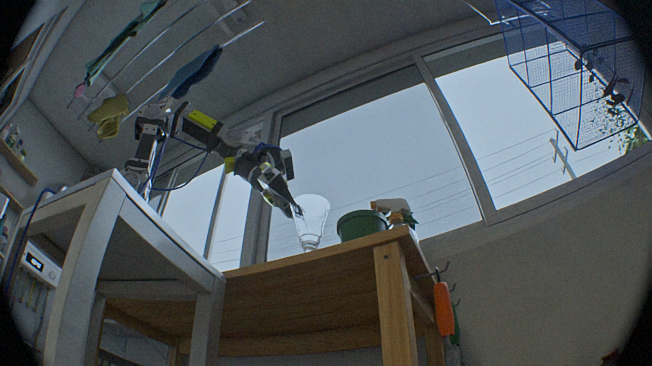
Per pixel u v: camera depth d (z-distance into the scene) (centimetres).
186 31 170.5
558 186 83.8
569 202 76.7
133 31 114.6
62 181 214.9
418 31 176.4
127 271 55.5
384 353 38.1
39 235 45.2
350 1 162.9
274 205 80.0
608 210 66.2
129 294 57.0
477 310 74.9
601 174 75.3
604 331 47.9
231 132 79.2
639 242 53.1
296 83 204.0
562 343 54.7
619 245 58.1
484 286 78.1
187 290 53.4
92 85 188.8
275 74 200.3
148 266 52.6
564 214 75.7
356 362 81.8
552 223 76.7
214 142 79.5
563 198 80.0
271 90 209.7
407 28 175.3
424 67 155.6
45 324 148.0
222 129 79.9
